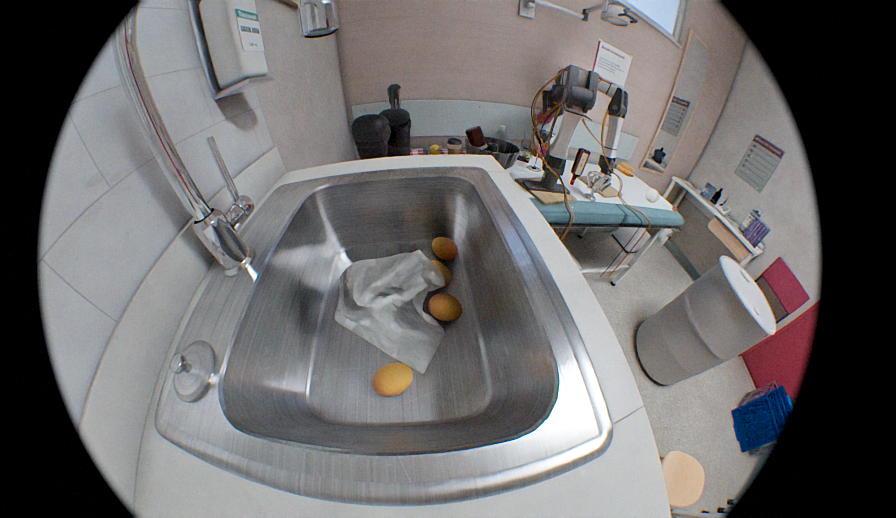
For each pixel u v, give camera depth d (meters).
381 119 0.636
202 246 0.200
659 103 0.740
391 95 0.751
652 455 0.075
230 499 0.058
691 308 0.567
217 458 0.075
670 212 0.742
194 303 0.174
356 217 0.407
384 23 0.576
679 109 0.709
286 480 0.080
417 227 0.439
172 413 0.085
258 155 0.320
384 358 0.291
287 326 0.244
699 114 0.682
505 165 0.815
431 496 0.084
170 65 0.083
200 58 0.121
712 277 0.484
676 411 0.586
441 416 0.236
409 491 0.086
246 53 0.154
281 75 0.338
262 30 0.218
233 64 0.153
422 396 0.255
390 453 0.105
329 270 0.399
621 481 0.070
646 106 0.784
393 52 0.689
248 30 0.136
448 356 0.294
